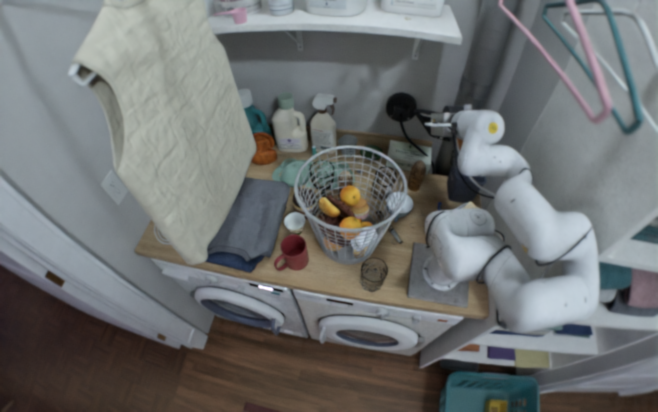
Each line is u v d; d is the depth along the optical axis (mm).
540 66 647
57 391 1548
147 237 1081
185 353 1705
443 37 584
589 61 221
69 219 742
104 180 852
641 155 320
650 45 211
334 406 1517
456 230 646
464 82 846
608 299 600
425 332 1153
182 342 1602
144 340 1751
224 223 1023
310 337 1733
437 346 1343
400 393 1529
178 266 1096
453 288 889
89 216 819
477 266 561
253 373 1634
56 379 1592
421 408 1475
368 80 1009
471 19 726
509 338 989
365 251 893
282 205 1017
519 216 452
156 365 1665
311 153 1259
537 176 671
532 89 701
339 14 637
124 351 1712
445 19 637
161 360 1682
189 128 583
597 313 679
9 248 651
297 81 1074
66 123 666
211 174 706
